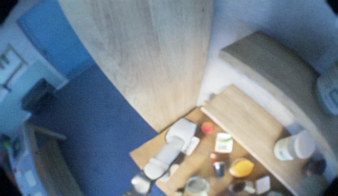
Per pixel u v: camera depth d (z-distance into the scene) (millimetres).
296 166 272
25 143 723
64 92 2187
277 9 165
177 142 430
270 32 230
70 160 1434
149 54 318
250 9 222
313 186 176
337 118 105
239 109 433
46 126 1767
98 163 1438
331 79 92
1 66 775
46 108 2003
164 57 362
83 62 2359
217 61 485
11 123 1441
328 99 102
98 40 201
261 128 385
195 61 485
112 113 1860
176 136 443
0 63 707
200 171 636
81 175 1310
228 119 417
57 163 1177
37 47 1330
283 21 177
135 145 1584
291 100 143
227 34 351
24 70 1313
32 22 912
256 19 234
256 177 559
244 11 241
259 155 334
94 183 1257
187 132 427
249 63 185
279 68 177
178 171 647
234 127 400
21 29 785
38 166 672
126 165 1432
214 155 656
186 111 944
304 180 220
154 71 384
